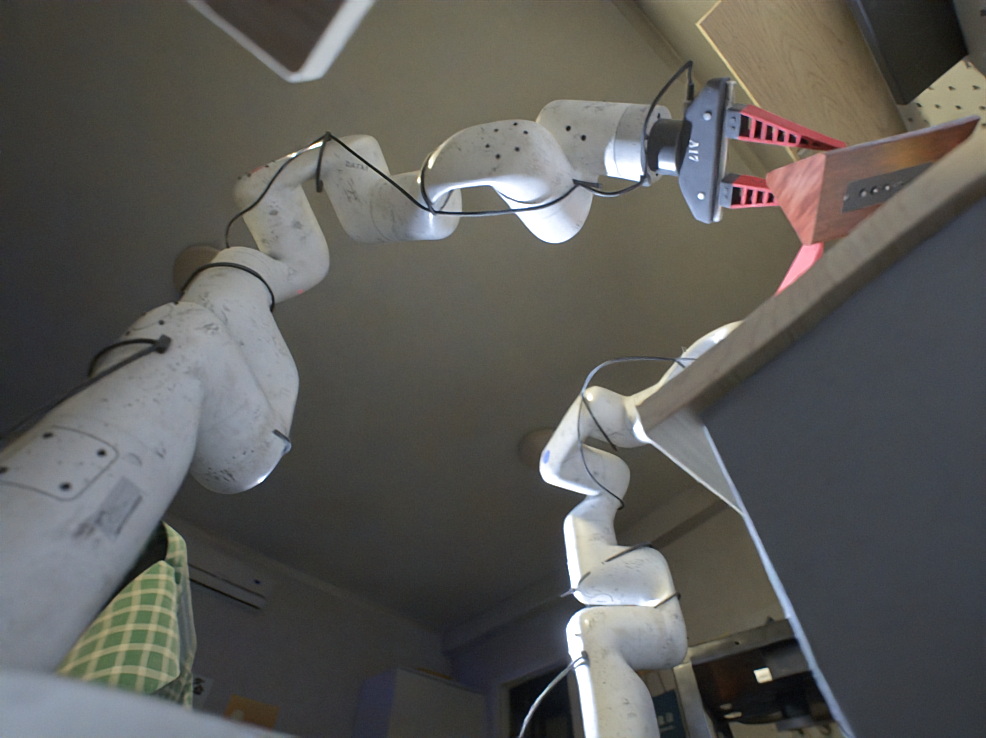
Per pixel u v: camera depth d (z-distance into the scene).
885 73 0.627
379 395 2.730
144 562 0.732
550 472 0.824
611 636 0.623
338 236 2.182
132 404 0.277
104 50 1.676
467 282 2.341
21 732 0.096
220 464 0.375
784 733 2.065
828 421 0.194
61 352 2.501
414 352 2.568
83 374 2.597
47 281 2.239
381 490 3.202
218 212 2.081
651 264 2.300
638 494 3.283
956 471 0.145
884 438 0.170
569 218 0.483
